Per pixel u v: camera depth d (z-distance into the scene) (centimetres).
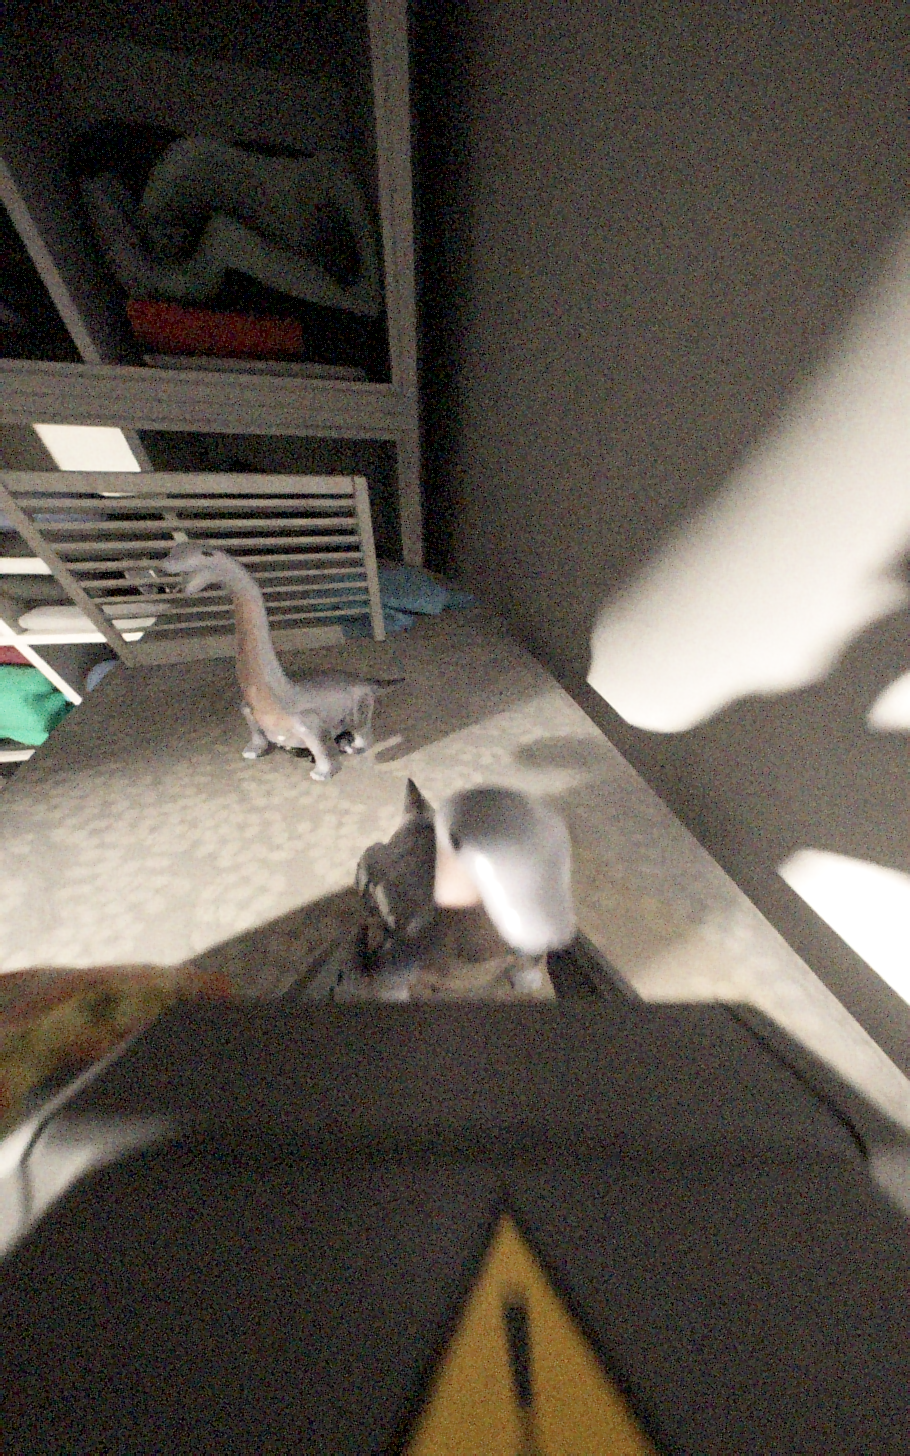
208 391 49.2
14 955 15.1
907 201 12.2
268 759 24.5
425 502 92.6
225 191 39.9
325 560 31.7
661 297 21.3
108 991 8.0
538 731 27.9
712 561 20.9
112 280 52.1
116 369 46.5
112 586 28.0
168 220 41.5
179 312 45.0
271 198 39.6
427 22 46.0
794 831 18.9
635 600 27.3
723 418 19.0
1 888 17.2
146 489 24.3
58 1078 6.0
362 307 46.8
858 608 15.1
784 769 18.9
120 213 41.4
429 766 24.6
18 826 19.8
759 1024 5.8
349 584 33.2
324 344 62.2
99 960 15.1
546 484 36.5
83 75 47.9
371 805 21.8
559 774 24.4
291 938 16.0
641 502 25.2
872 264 13.2
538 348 34.1
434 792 22.8
